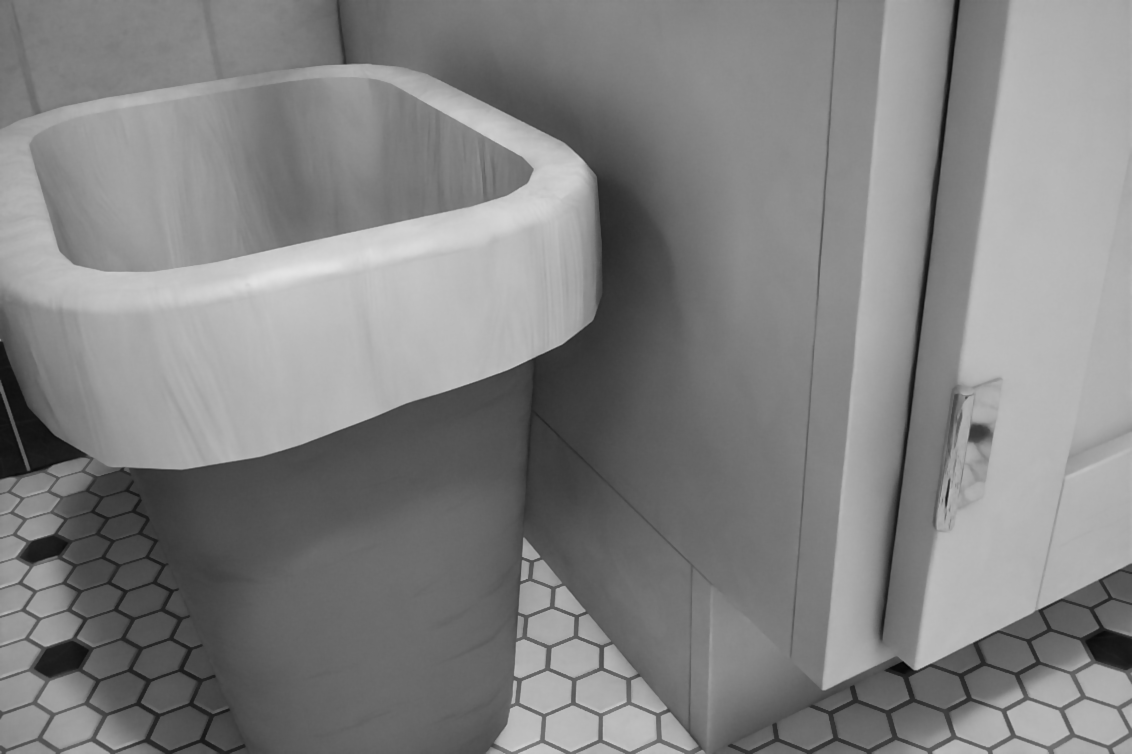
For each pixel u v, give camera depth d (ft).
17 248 1.075
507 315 1.125
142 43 2.135
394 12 1.969
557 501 1.879
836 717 1.657
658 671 1.680
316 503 1.208
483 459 1.303
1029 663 1.737
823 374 1.103
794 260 1.097
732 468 1.316
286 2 2.233
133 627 1.911
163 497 1.190
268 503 1.182
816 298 1.082
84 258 1.570
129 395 1.005
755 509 1.293
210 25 2.184
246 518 1.185
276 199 1.749
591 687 1.738
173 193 1.669
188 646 1.865
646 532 1.586
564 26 1.402
